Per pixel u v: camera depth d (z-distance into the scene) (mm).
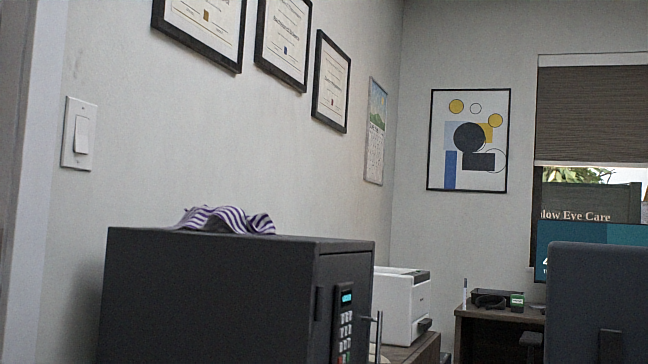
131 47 1258
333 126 2463
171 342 1066
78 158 1117
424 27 3644
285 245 1015
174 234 1082
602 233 3029
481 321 3308
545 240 3126
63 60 1081
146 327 1083
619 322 2200
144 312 1087
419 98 3616
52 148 1041
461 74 3551
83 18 1124
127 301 1100
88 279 1163
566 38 3388
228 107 1660
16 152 985
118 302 1106
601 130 3313
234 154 1703
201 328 1050
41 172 1020
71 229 1115
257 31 1796
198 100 1513
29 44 996
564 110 3386
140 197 1306
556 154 3379
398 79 3635
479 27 3542
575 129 3357
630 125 3270
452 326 3445
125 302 1101
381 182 3300
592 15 3356
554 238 3110
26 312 1001
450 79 3569
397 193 3608
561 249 2267
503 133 3441
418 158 3587
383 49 3263
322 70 2326
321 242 1026
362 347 1309
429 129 3568
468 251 3453
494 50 3504
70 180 1108
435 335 2146
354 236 2873
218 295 1045
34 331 1019
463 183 3486
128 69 1251
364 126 2965
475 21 3553
